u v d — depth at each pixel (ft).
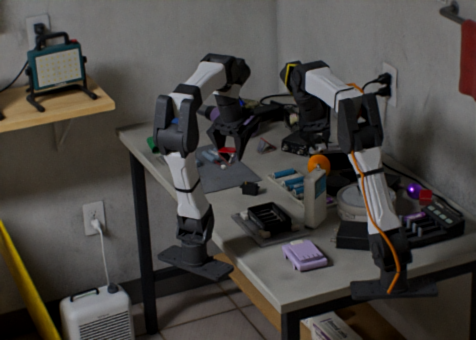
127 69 12.733
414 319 11.762
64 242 13.235
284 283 9.387
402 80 10.950
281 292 9.267
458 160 10.356
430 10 10.250
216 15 12.917
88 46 12.450
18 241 12.998
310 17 12.442
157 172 11.349
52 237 13.149
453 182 10.512
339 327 11.389
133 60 12.721
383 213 9.020
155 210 13.556
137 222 12.742
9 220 12.856
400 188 10.799
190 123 8.929
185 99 8.933
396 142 11.310
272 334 13.235
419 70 10.633
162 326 13.481
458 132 10.257
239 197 10.785
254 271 9.577
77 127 12.757
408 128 11.040
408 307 11.824
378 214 9.013
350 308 12.142
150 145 11.774
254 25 13.155
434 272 9.785
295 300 9.158
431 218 10.039
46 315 12.290
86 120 12.768
